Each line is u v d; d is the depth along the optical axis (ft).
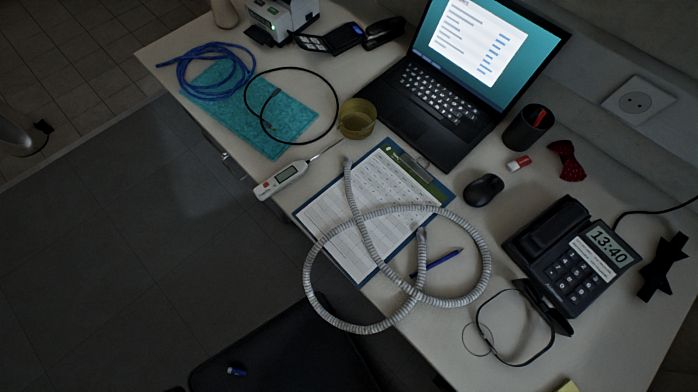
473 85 2.546
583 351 1.918
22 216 4.749
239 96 2.659
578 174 2.374
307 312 2.840
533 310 2.010
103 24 6.451
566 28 2.009
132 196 4.909
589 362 1.894
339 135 2.531
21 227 4.679
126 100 5.668
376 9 3.153
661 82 1.836
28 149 5.073
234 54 2.837
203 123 2.558
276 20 2.651
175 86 2.711
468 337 1.940
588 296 1.955
